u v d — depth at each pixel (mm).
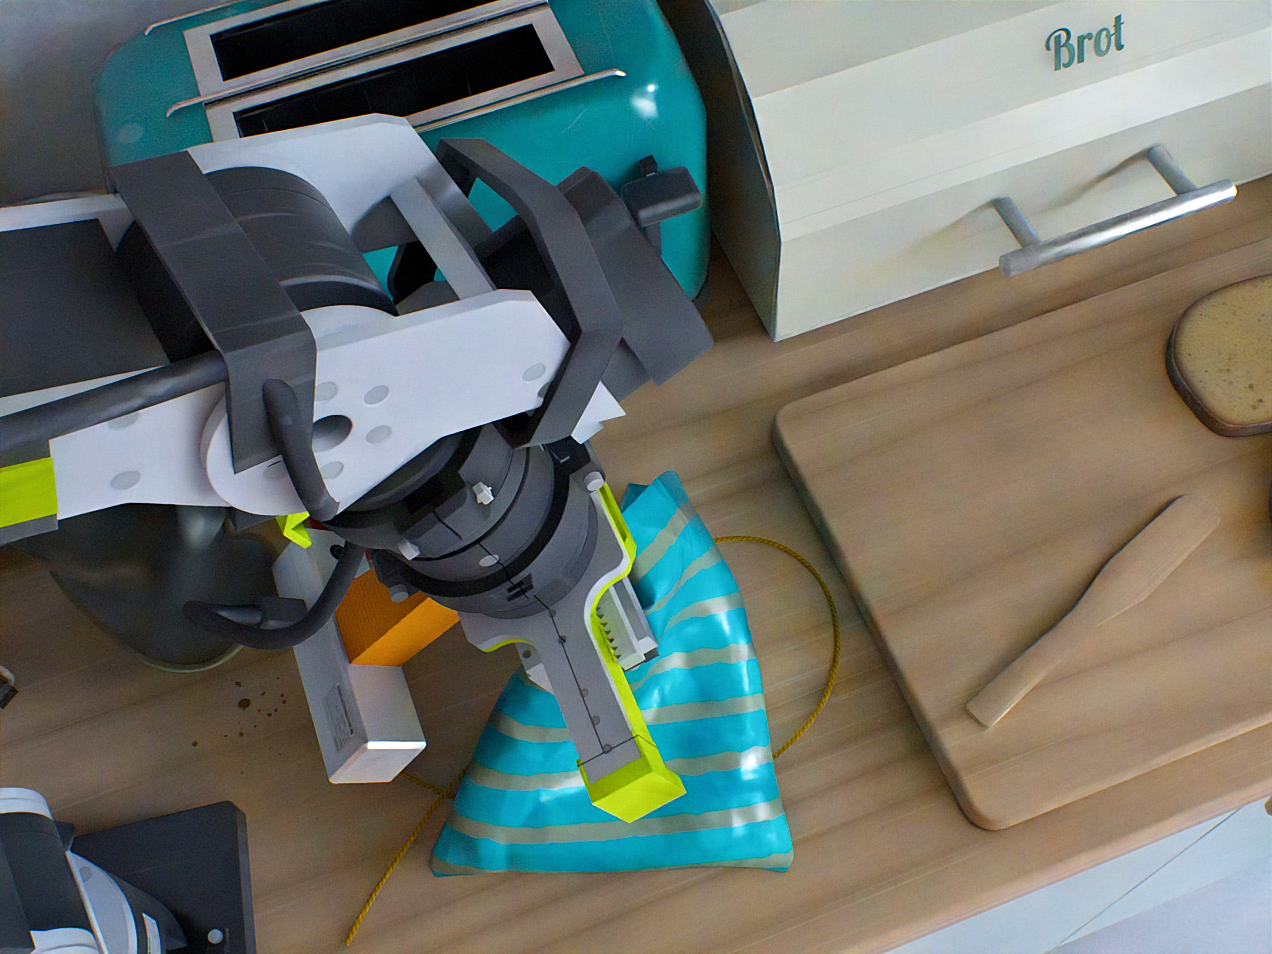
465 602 383
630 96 560
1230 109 666
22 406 237
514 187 309
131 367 252
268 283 256
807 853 568
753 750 554
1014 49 616
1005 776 562
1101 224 639
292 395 256
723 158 673
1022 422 653
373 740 402
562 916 561
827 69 600
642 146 576
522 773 529
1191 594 600
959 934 863
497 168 319
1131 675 581
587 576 408
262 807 594
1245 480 628
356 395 274
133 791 602
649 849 540
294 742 610
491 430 335
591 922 559
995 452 645
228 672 630
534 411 317
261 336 245
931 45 607
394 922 564
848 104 605
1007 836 566
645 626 433
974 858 562
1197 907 1395
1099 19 621
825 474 645
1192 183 651
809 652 616
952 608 604
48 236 270
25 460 239
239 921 553
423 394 286
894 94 609
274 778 601
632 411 693
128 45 593
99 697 628
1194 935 1380
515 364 296
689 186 572
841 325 713
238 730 614
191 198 272
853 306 699
